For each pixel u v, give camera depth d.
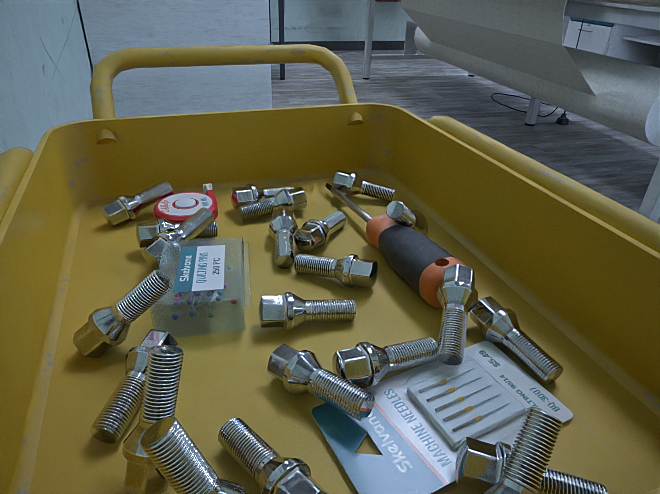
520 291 0.332
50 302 0.297
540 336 0.293
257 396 0.246
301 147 0.474
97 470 0.208
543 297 0.316
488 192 0.354
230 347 0.276
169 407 0.194
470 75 4.471
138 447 0.188
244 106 1.242
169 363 0.192
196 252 0.313
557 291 0.304
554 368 0.251
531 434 0.182
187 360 0.267
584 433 0.233
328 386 0.228
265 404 0.242
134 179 0.435
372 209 0.437
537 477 0.176
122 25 1.078
